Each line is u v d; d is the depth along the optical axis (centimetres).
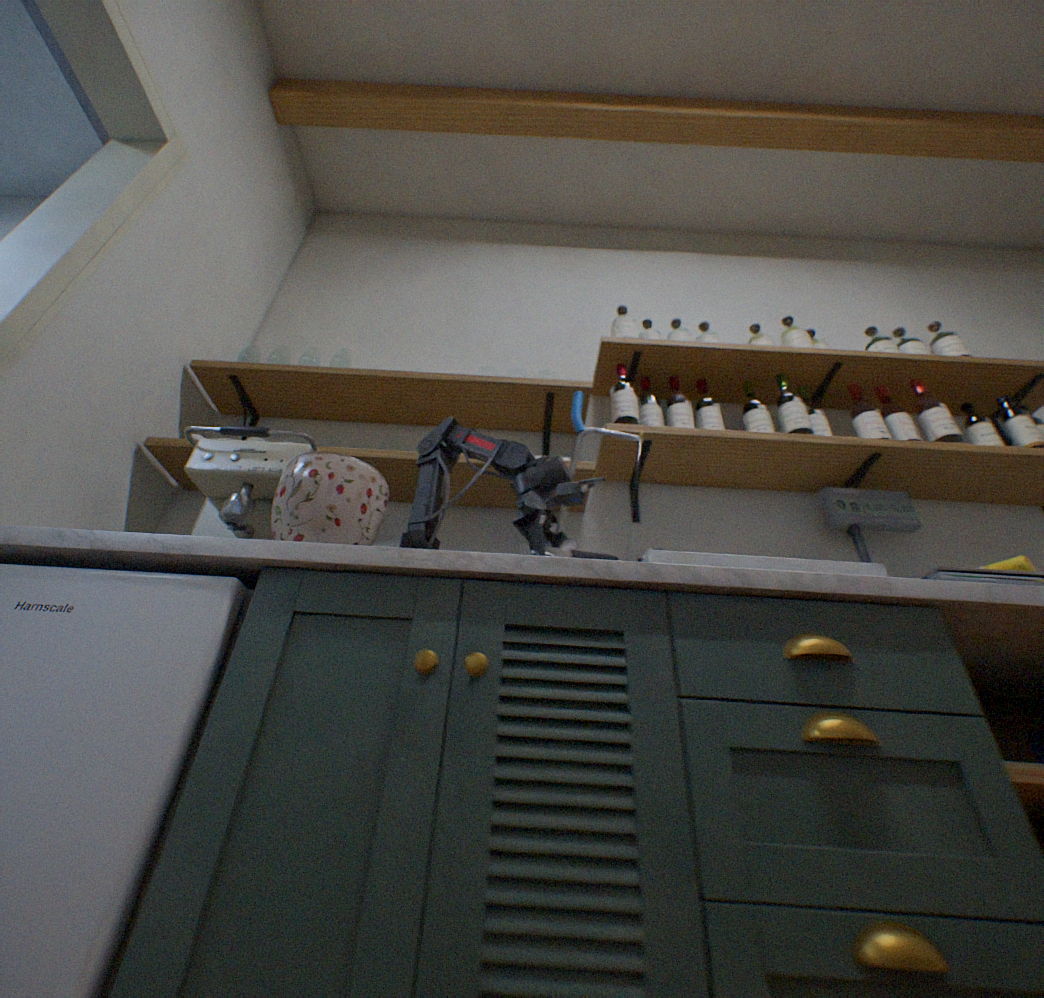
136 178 134.7
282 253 215.7
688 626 82.5
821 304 216.3
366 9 186.1
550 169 226.6
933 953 59.7
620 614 83.4
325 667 78.5
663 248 236.6
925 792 71.1
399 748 72.0
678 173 225.1
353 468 98.8
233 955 60.4
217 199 170.1
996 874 65.6
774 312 212.7
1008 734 124.1
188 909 62.0
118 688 74.7
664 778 70.6
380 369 158.2
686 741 73.2
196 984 59.0
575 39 189.9
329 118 202.5
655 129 199.6
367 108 199.1
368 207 244.5
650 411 159.7
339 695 76.4
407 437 171.9
